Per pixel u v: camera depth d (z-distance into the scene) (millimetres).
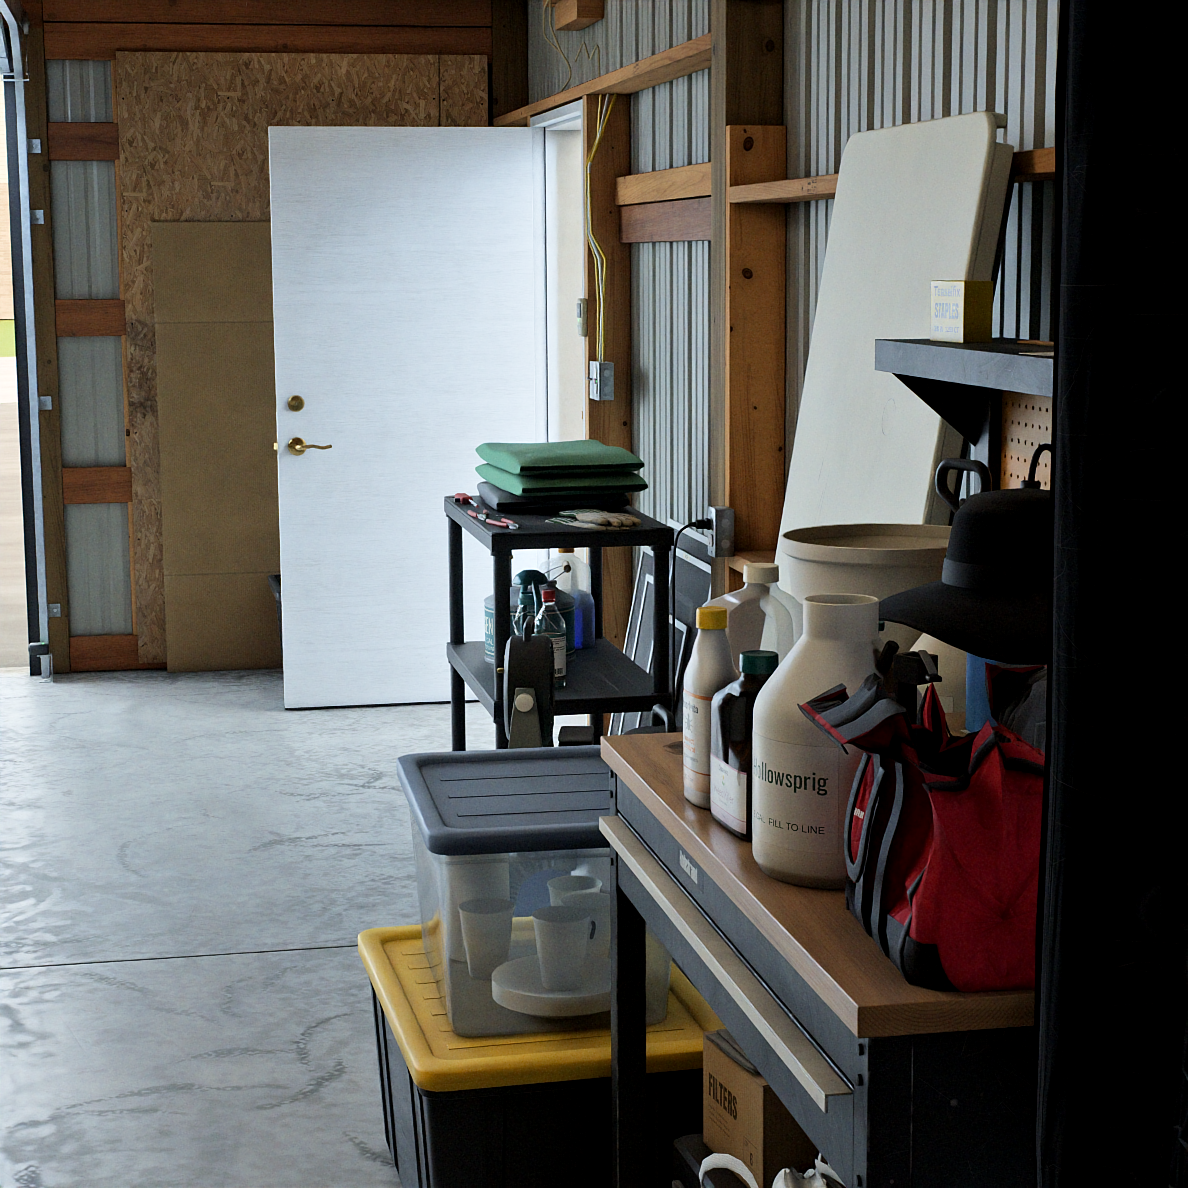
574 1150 3476
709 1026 3559
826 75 4973
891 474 3696
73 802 6691
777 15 5282
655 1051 3449
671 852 2921
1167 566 926
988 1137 2158
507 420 8007
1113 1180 969
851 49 4792
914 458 3599
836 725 2226
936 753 2390
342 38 8622
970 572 2623
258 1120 4216
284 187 7741
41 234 8515
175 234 8589
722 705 2739
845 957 2250
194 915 5533
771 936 2397
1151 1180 966
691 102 6235
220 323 8658
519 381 7995
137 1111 4265
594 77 7541
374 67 8650
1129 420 921
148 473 8710
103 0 8432
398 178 7811
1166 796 938
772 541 5427
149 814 6540
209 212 8611
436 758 3973
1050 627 984
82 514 8735
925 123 3753
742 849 2661
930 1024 2120
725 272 5350
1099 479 933
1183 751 936
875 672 2485
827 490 4017
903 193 3817
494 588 5567
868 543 3355
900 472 3655
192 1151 4072
